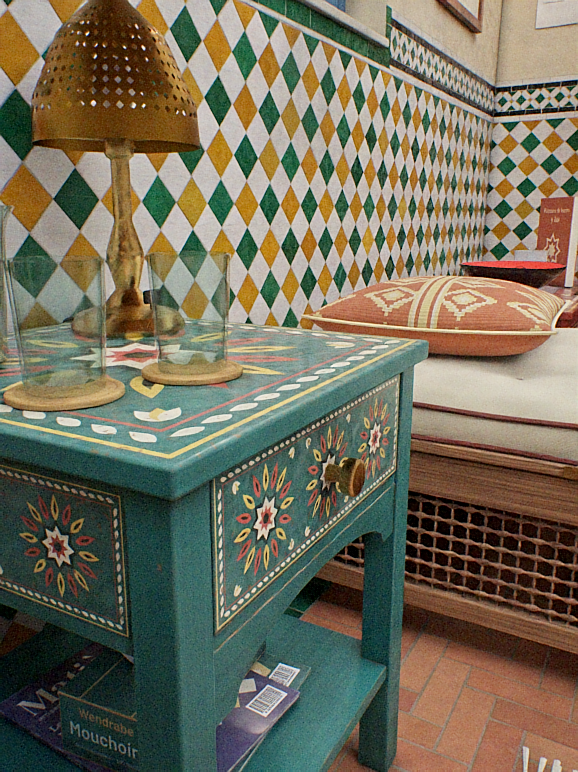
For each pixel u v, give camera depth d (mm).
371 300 1259
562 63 2549
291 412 499
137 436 436
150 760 466
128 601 460
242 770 681
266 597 537
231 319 1257
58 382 551
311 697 782
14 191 818
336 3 1688
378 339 776
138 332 783
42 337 783
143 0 966
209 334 806
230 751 689
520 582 1330
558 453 952
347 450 637
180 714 443
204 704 466
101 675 695
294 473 546
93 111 697
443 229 2323
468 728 953
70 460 423
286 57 1313
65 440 428
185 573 426
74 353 694
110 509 450
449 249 2414
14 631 902
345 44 1521
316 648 869
